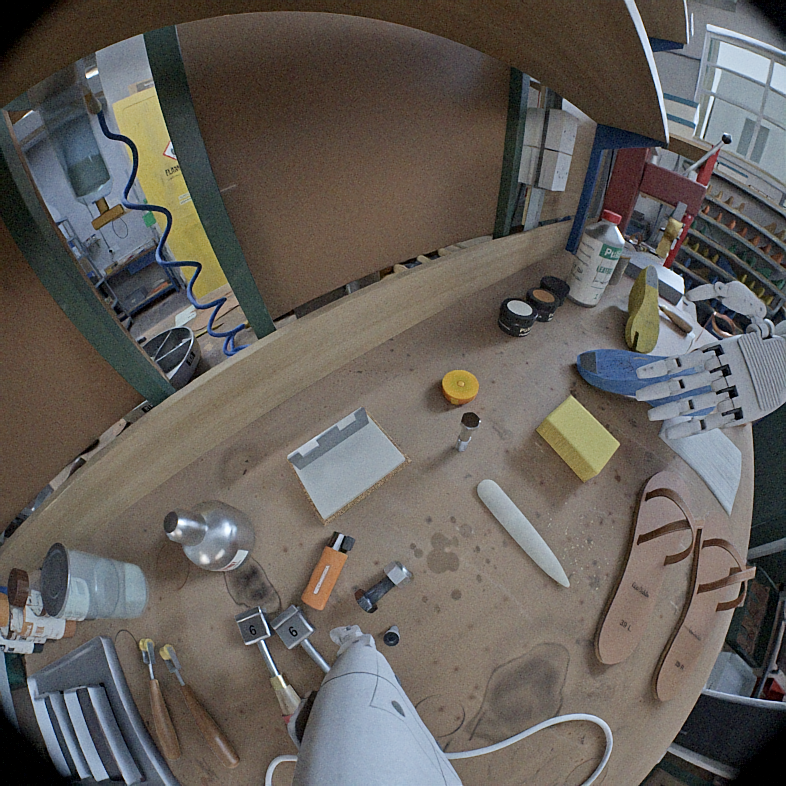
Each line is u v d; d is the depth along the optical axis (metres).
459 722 0.103
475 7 0.069
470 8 0.071
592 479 0.242
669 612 0.122
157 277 2.691
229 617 0.163
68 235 1.307
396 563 0.195
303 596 0.179
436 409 0.319
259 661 0.138
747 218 0.728
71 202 1.151
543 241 0.548
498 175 0.421
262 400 0.308
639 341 0.359
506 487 0.250
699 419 0.128
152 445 0.219
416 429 0.303
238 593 0.181
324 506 0.237
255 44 0.097
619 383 0.279
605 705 0.082
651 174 0.424
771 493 0.407
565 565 0.189
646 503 0.203
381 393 0.339
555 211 0.659
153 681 0.085
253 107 0.149
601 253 0.362
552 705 0.099
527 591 0.179
